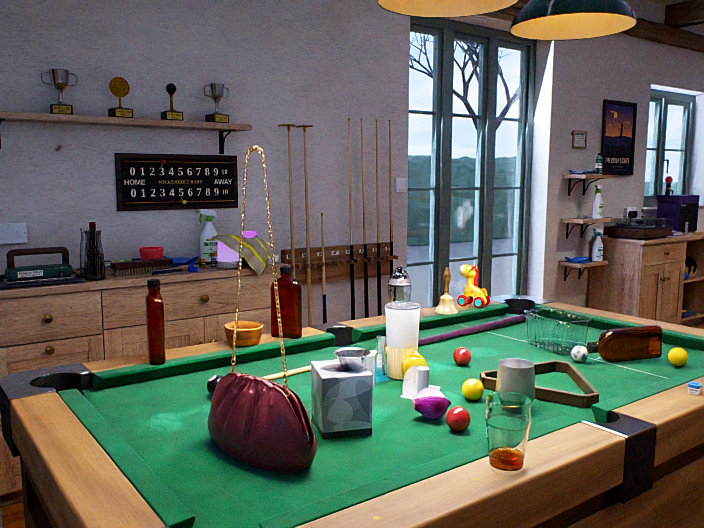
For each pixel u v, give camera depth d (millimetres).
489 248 4814
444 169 4453
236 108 3333
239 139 3362
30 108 2772
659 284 5141
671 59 5726
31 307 2476
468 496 967
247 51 3333
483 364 1784
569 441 1168
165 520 898
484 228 4761
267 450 1112
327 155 3695
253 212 3458
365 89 3800
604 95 5198
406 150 4038
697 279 5571
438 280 4551
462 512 936
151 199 3105
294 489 1070
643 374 1696
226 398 1194
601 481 1150
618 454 1174
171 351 1761
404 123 4004
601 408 1336
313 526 883
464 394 1487
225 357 1734
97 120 2778
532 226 5037
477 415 1403
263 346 1815
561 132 4926
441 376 1676
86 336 2610
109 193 3006
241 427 1145
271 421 1115
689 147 6378
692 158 6416
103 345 2669
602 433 1205
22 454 1283
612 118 5274
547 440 1172
